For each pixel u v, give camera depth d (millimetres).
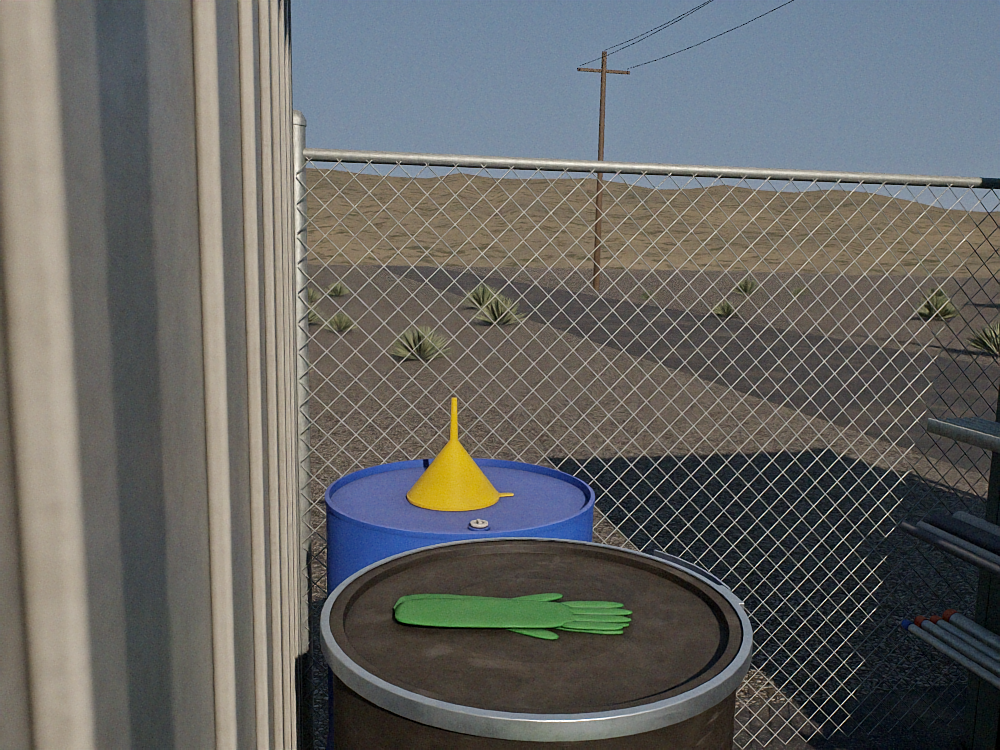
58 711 182
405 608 1221
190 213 431
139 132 306
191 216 434
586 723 942
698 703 1000
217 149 457
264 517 804
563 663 1099
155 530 327
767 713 3005
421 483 1814
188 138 427
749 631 1168
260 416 781
